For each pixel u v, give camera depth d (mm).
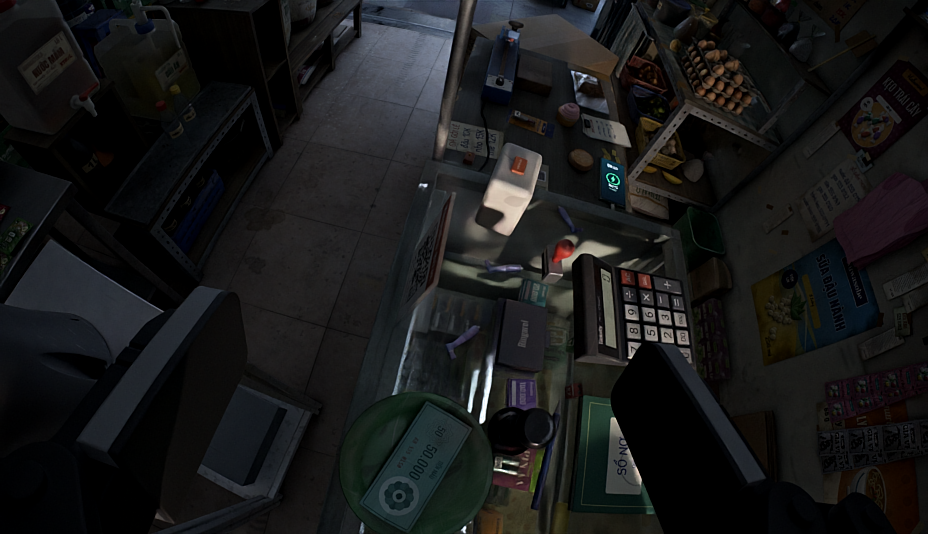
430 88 2150
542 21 1848
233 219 1483
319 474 1069
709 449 50
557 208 631
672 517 53
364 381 424
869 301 783
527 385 686
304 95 1864
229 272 1362
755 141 1267
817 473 777
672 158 1622
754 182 1422
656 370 69
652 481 61
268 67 1447
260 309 1315
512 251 802
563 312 1032
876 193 780
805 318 1020
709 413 55
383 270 1494
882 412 643
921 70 631
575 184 869
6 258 500
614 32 2274
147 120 1167
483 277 932
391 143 1858
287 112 1779
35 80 579
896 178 711
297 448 1098
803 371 969
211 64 1325
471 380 911
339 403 1204
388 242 1564
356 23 2243
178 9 1090
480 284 970
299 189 1621
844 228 890
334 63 2082
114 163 1045
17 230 528
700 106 1213
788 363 1043
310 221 1548
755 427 1040
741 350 1294
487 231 754
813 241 1048
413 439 376
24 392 227
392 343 456
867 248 794
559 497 777
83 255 1044
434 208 572
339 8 1988
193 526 494
